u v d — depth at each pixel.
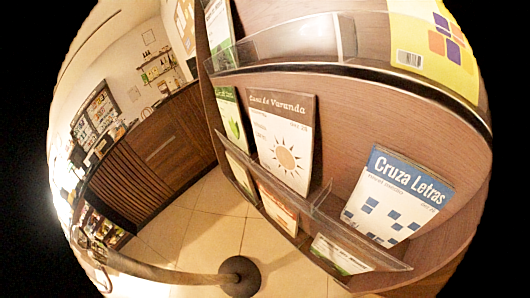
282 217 0.489
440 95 0.055
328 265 0.384
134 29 1.048
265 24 0.255
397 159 0.129
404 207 0.132
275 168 0.408
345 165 0.241
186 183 1.287
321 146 0.267
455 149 0.051
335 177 0.289
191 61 0.885
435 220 0.089
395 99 0.106
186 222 1.004
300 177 0.324
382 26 0.102
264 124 0.341
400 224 0.141
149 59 1.544
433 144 0.082
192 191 1.285
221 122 0.662
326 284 0.472
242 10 0.258
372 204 0.187
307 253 0.458
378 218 0.183
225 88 0.427
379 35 0.116
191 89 0.973
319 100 0.202
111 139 0.727
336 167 0.267
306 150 0.263
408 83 0.085
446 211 0.067
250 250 0.755
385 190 0.158
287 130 0.281
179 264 0.684
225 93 0.446
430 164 0.092
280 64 0.218
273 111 0.288
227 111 0.509
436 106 0.063
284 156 0.337
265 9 0.219
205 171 1.411
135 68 1.510
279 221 0.557
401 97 0.098
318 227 0.326
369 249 0.195
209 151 1.319
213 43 0.400
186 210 1.109
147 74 1.707
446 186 0.064
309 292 0.461
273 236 0.804
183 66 1.928
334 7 0.132
